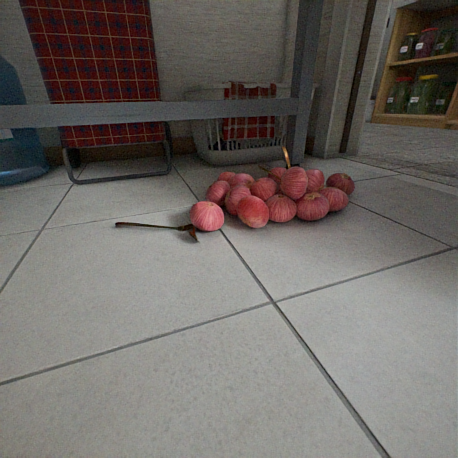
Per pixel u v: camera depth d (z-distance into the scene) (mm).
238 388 206
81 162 1020
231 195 495
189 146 1140
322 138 958
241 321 268
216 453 168
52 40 605
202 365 225
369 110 2278
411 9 1898
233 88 767
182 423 184
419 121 1889
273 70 1129
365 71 870
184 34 959
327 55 867
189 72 1019
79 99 672
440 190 622
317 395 200
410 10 1904
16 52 825
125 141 754
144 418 188
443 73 2022
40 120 554
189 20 946
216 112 672
